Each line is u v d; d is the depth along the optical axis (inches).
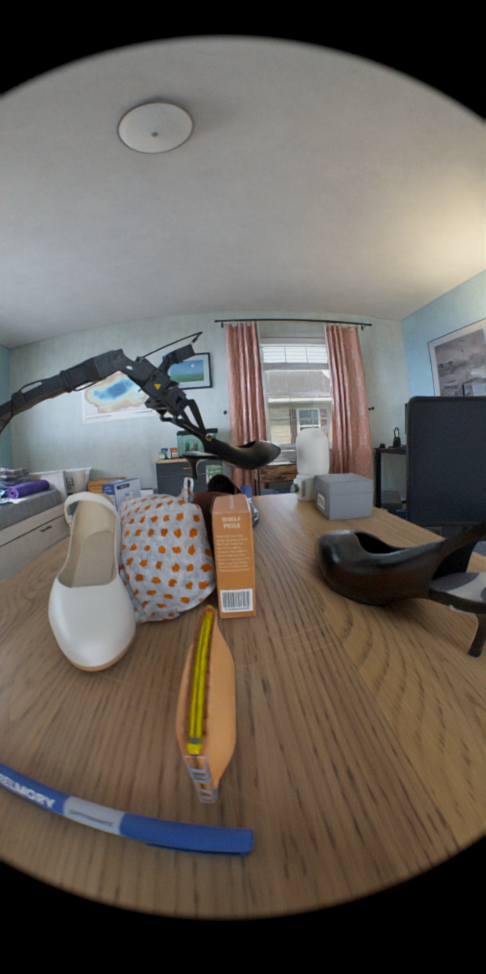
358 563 9.79
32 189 34.14
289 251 75.62
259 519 22.56
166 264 80.65
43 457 130.38
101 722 4.96
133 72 11.87
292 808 2.80
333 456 130.33
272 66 12.17
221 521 9.21
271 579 12.47
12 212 38.63
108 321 119.92
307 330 125.56
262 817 2.68
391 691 5.22
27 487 95.42
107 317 115.41
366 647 7.13
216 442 23.49
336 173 39.15
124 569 12.30
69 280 78.52
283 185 45.70
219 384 128.16
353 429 127.74
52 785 2.90
